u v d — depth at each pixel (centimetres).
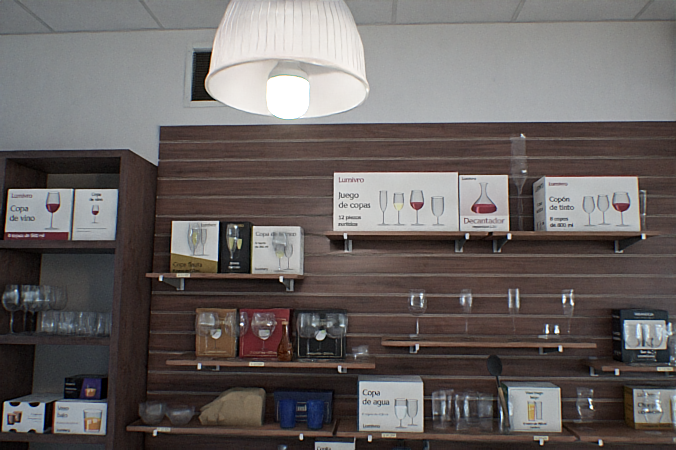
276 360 250.8
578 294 265.6
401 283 271.2
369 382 243.3
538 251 269.2
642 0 263.1
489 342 240.7
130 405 254.5
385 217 251.2
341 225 251.7
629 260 266.1
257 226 262.3
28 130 295.0
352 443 246.5
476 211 249.5
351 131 282.3
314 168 281.0
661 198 268.9
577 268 267.1
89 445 271.3
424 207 250.9
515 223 271.6
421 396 241.4
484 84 283.2
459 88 283.7
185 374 271.9
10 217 253.5
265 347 259.0
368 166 279.5
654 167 271.0
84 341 243.7
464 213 249.8
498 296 269.1
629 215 245.9
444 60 286.1
